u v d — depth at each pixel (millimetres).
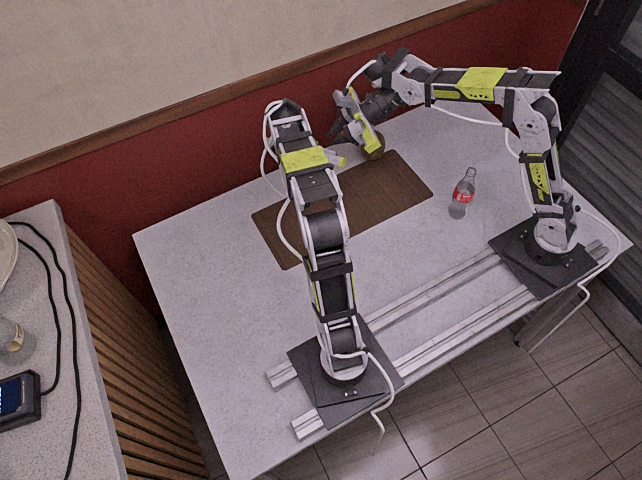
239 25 1038
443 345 995
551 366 1762
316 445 1647
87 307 1099
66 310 975
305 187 670
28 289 1005
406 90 935
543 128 817
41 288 1005
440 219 1216
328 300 827
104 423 849
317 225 673
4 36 832
